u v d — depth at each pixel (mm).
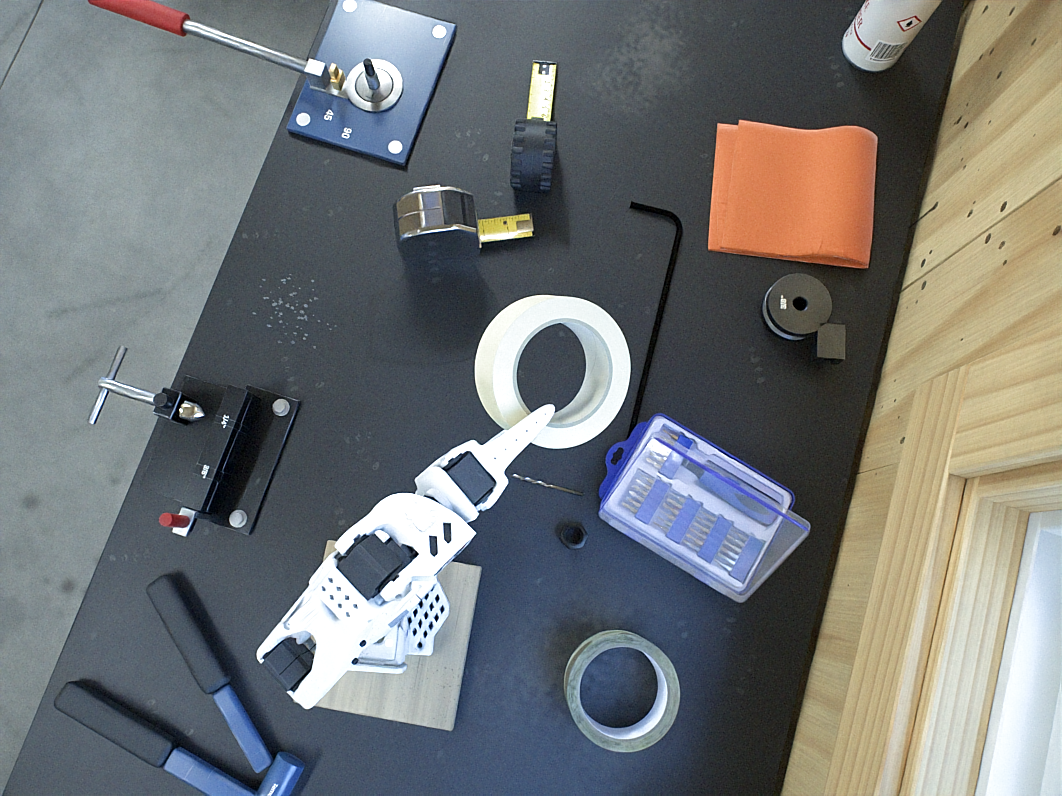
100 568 829
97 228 1875
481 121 927
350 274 891
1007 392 582
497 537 836
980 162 803
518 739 799
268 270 891
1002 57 831
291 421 853
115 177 1900
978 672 592
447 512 601
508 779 791
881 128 928
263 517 839
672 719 754
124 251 1865
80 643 814
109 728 777
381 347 875
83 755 794
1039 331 603
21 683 1681
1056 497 553
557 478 848
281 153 918
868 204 888
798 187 905
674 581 829
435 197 823
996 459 569
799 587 828
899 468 720
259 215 904
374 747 797
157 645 814
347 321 880
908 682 604
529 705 805
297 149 919
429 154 919
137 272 1855
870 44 901
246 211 905
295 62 897
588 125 927
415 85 927
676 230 899
